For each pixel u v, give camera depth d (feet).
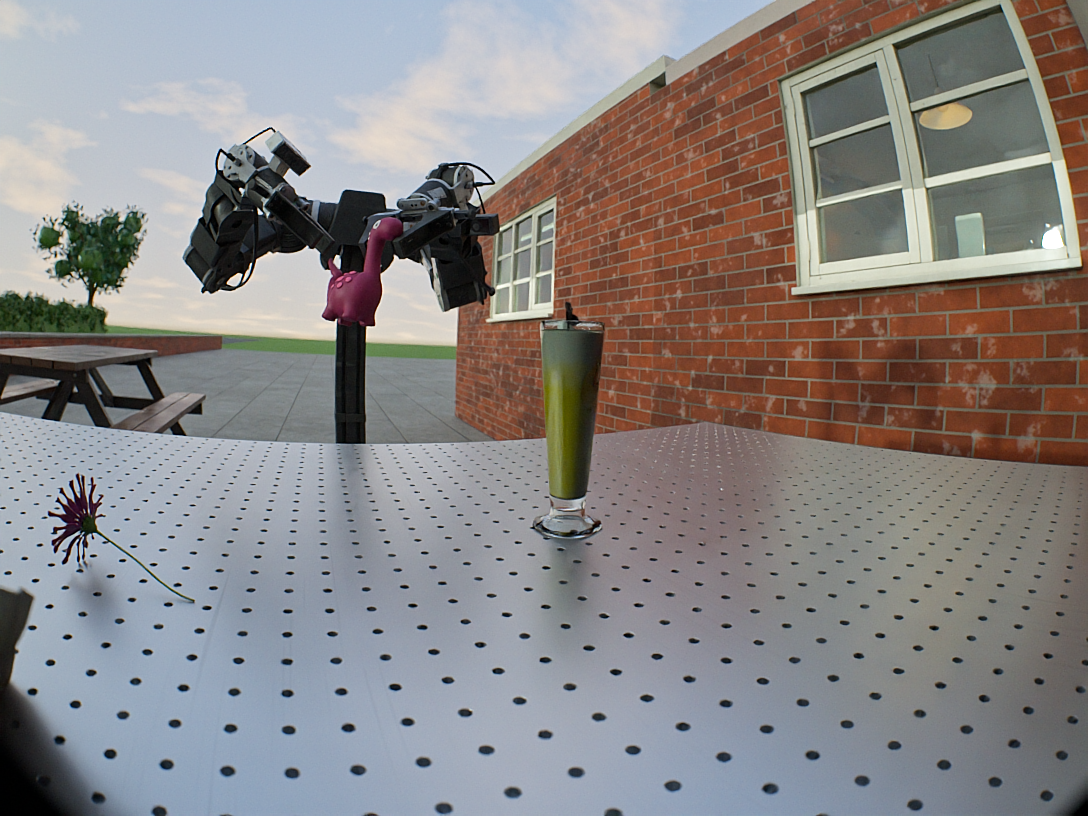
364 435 2.893
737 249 6.607
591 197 10.391
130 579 0.555
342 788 0.294
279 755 0.314
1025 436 2.871
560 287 11.433
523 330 13.235
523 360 13.118
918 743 0.298
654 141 8.455
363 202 2.900
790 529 1.158
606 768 0.381
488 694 0.529
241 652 0.493
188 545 0.779
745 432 2.729
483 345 16.213
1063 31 2.240
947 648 0.470
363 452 1.966
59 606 0.366
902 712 0.369
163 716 0.288
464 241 2.471
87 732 0.182
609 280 9.576
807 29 5.307
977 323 3.484
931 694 0.380
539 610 0.799
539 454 2.194
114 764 0.165
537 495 1.561
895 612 0.632
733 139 6.693
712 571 0.953
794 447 2.226
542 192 12.707
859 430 4.645
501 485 1.660
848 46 4.758
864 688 0.450
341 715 0.424
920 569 0.769
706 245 7.188
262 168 1.825
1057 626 0.374
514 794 0.345
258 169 1.812
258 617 0.605
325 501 1.281
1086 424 2.300
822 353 5.230
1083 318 2.438
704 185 7.262
